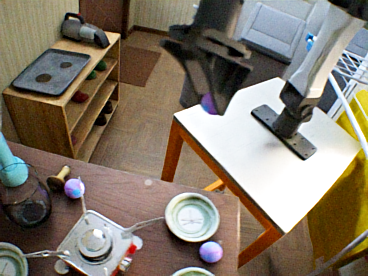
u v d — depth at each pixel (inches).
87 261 12.67
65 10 48.40
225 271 15.73
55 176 16.74
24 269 12.55
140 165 58.42
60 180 16.67
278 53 56.15
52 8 43.37
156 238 16.52
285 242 51.24
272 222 18.53
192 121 24.16
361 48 71.77
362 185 26.71
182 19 101.00
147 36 103.92
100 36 47.78
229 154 22.15
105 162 57.03
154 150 62.28
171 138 26.45
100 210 17.08
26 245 14.15
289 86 21.72
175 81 84.13
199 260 15.99
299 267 47.56
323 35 17.32
